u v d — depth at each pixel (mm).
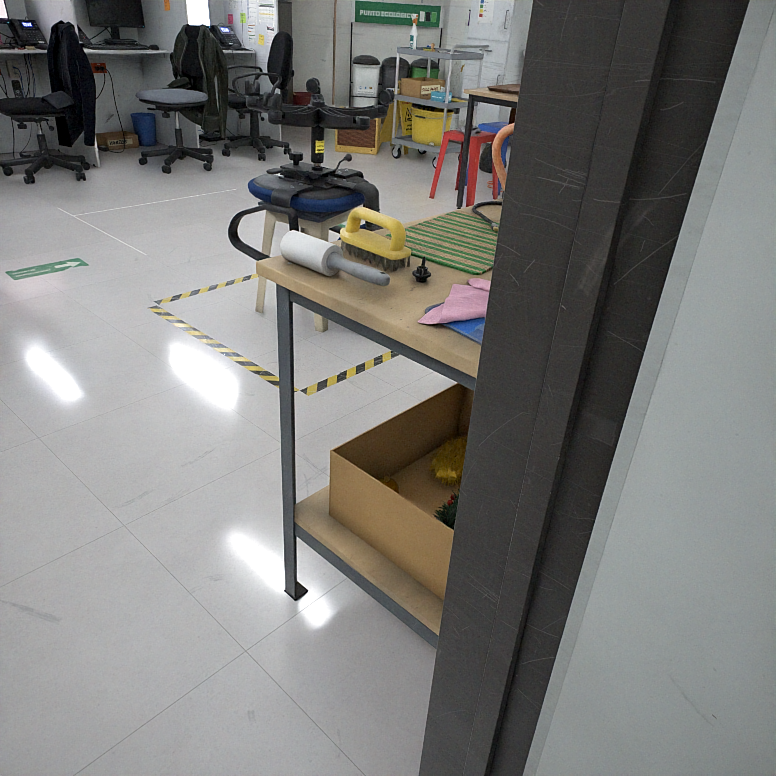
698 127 396
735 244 357
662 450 429
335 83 7109
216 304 2887
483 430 604
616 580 492
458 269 1143
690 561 441
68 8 4350
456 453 1547
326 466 1938
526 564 605
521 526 593
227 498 1792
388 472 1493
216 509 1751
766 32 318
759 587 412
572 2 423
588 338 482
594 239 452
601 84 427
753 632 425
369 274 1011
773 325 357
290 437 1277
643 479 446
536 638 649
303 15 6772
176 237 3622
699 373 395
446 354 883
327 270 1072
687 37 385
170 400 2198
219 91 4907
